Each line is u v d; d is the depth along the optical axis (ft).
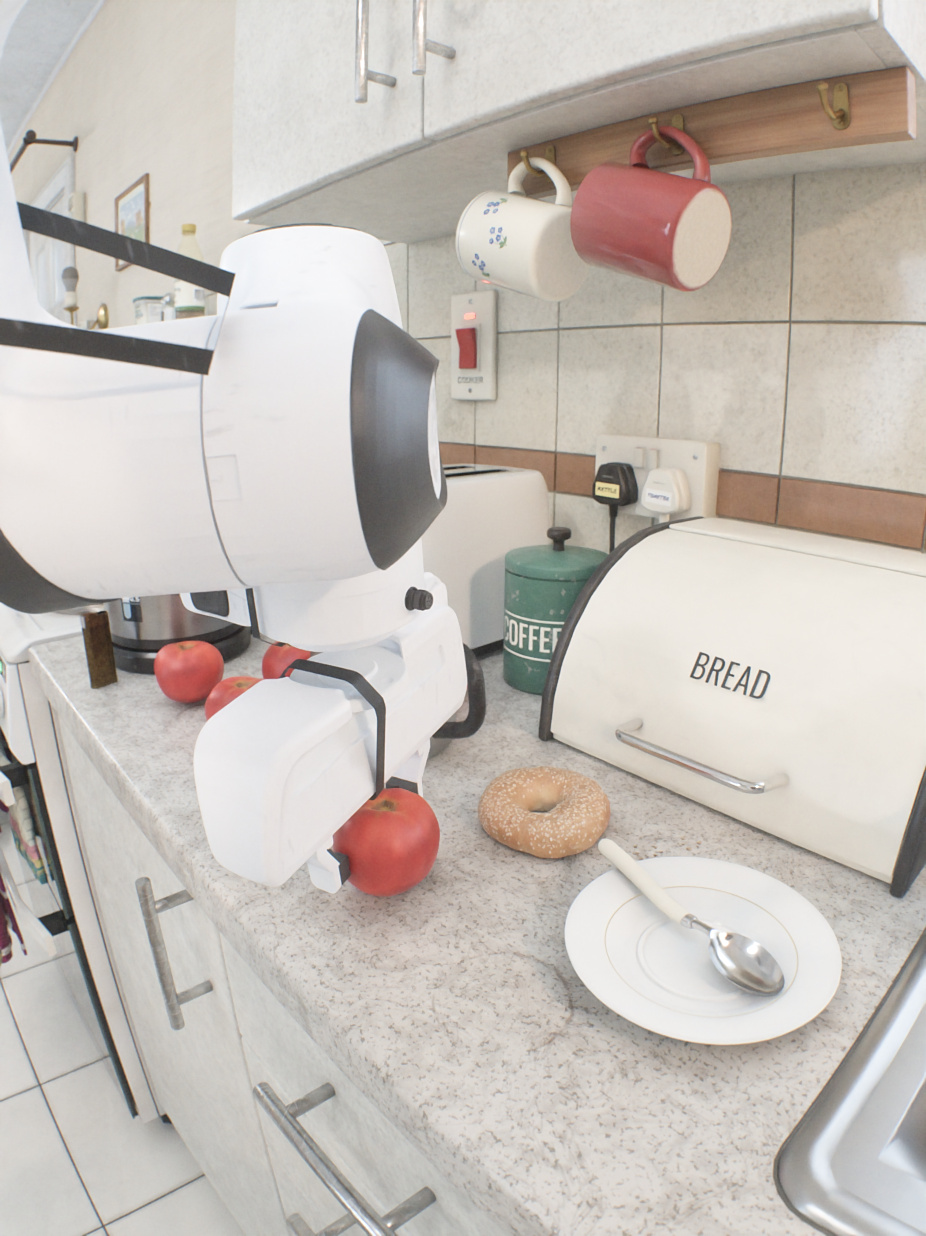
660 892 1.269
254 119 2.616
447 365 3.452
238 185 2.782
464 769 1.864
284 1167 1.831
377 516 0.740
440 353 3.473
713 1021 0.999
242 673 2.476
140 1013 2.978
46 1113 3.619
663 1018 1.005
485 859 1.494
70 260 8.005
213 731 1.064
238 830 1.035
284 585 1.068
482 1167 0.831
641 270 1.655
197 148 5.146
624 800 1.715
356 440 0.695
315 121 2.320
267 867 1.036
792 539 2.002
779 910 1.236
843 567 1.746
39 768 2.829
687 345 2.516
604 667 1.882
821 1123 0.829
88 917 3.076
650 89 1.539
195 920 1.801
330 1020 1.080
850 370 2.110
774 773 1.520
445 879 1.427
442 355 3.465
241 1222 2.687
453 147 2.023
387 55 1.995
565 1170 0.814
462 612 2.507
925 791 1.276
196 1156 3.024
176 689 2.122
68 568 0.740
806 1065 0.950
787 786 1.495
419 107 1.942
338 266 0.882
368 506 0.726
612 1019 1.070
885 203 1.909
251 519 0.718
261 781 0.998
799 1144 0.804
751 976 1.107
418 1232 1.213
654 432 2.689
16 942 5.040
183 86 5.211
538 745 1.994
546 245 1.835
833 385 2.160
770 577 1.767
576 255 1.920
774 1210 0.731
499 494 2.545
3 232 0.603
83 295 7.907
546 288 1.912
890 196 1.892
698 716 1.669
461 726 1.798
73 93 7.569
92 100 7.017
